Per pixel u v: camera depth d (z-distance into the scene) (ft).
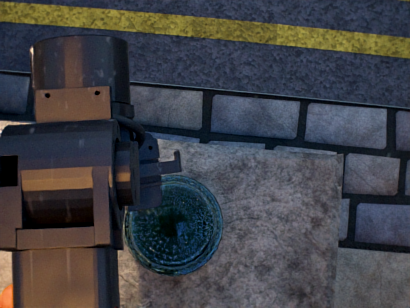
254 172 2.722
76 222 1.241
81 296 1.188
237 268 2.647
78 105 1.409
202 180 2.712
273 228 2.678
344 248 5.776
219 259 2.652
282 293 2.633
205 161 2.727
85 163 1.205
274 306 2.623
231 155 2.734
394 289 5.703
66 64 1.436
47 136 1.232
